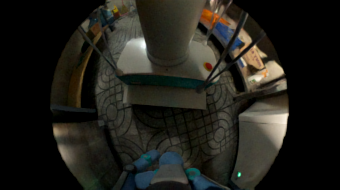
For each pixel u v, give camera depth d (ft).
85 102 1.373
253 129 0.831
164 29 0.311
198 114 1.527
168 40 0.414
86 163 0.306
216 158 1.424
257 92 0.742
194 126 1.495
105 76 1.507
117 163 1.197
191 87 1.075
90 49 0.916
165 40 0.414
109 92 1.470
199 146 1.450
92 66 1.519
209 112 1.546
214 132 1.502
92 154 0.559
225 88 1.647
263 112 0.615
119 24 1.891
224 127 1.529
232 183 0.889
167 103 1.078
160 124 1.465
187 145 1.442
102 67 1.532
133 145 1.377
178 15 0.198
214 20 1.054
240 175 0.711
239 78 1.752
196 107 1.095
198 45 0.841
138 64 0.753
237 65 1.112
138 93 1.071
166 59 0.657
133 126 1.427
